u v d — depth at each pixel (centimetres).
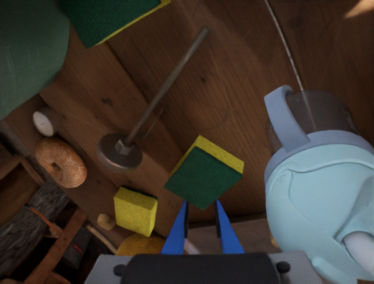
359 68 15.1
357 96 16.4
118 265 8.6
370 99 16.2
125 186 31.6
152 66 20.0
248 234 30.3
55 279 126.4
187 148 24.6
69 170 29.0
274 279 5.7
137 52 19.5
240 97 19.5
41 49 17.0
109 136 24.0
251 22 15.8
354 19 13.5
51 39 17.7
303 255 8.7
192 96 20.6
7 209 167.3
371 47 14.1
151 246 33.8
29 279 117.5
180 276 6.1
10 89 15.6
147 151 26.6
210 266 6.5
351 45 14.4
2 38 13.6
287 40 15.9
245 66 17.8
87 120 26.2
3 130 171.7
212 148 22.5
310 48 15.6
